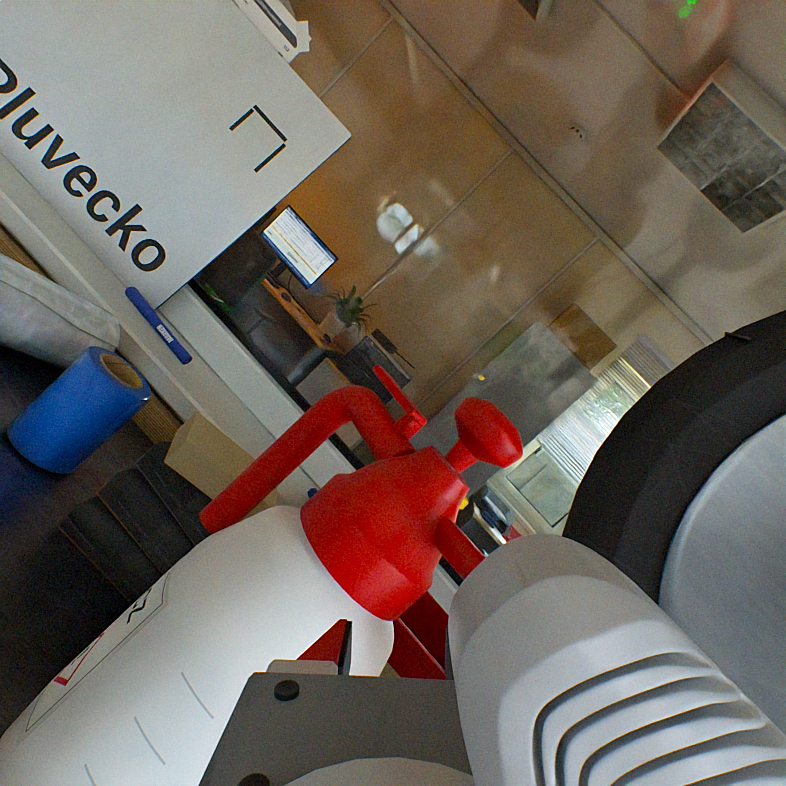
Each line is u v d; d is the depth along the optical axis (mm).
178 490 499
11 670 380
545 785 67
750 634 185
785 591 184
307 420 391
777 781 66
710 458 195
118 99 902
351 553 297
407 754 126
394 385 369
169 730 283
